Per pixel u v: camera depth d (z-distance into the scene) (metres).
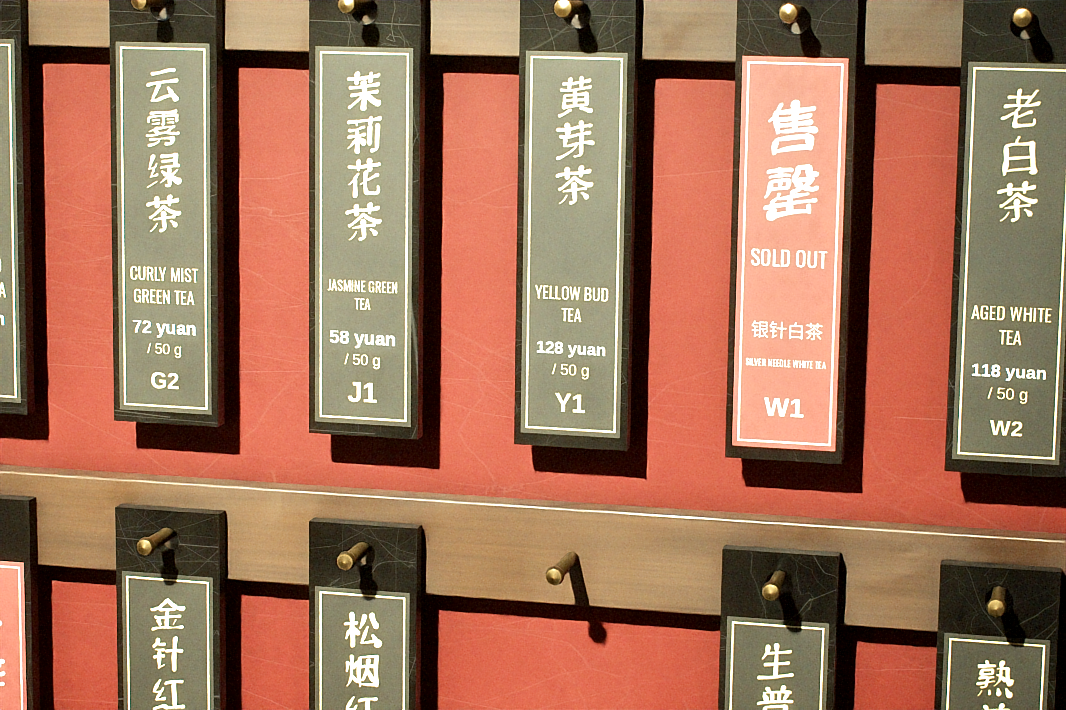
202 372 1.114
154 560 1.133
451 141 1.097
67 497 1.149
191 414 1.118
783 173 1.040
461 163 1.098
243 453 1.142
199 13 1.089
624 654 1.115
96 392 1.154
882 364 1.068
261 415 1.137
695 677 1.109
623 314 1.067
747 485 1.090
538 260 1.072
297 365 1.130
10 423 1.167
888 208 1.058
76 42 1.114
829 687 1.070
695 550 1.084
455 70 1.092
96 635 1.173
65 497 1.150
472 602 1.127
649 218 1.082
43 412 1.162
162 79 1.097
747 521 1.077
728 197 1.073
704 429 1.091
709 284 1.080
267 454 1.139
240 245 1.127
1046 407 1.029
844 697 1.094
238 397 1.138
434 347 1.113
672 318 1.086
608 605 1.097
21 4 1.110
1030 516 1.063
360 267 1.088
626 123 1.054
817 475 1.082
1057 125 1.010
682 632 1.107
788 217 1.043
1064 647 1.069
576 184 1.063
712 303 1.081
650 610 1.093
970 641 1.051
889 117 1.052
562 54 1.055
